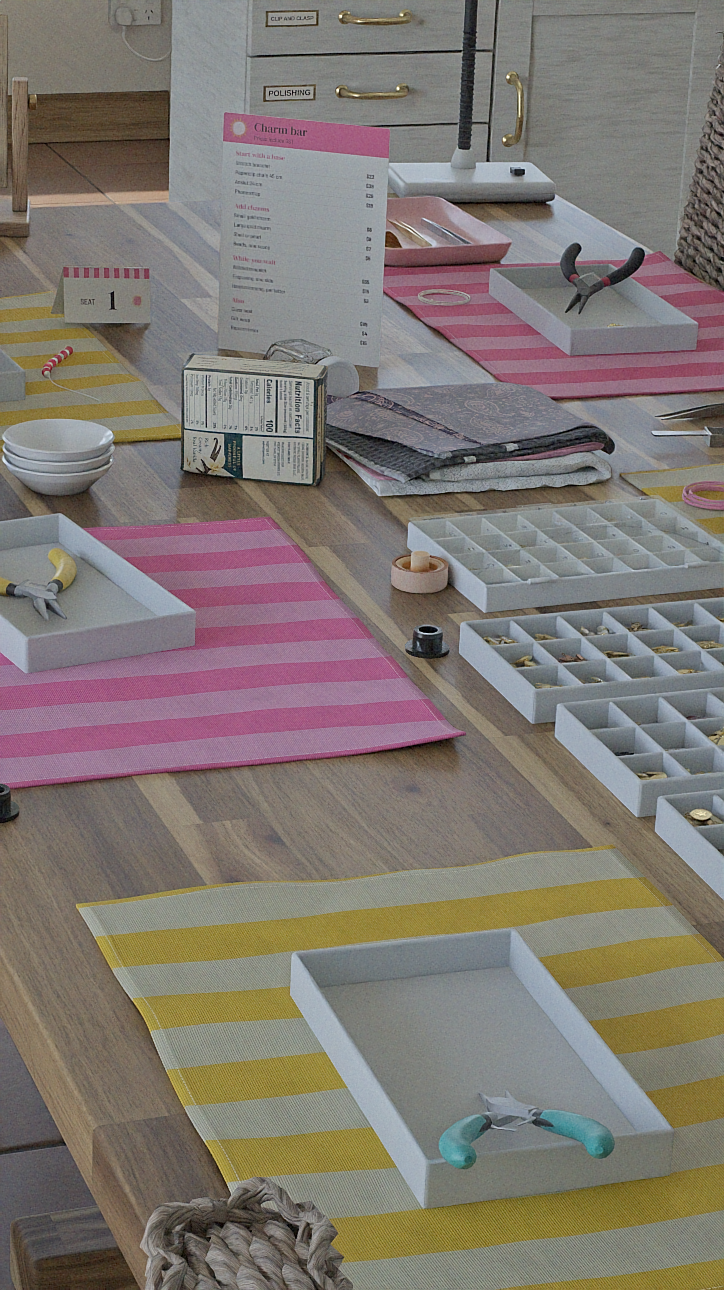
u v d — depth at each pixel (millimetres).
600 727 1935
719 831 1765
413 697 1974
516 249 3090
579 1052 1535
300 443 2353
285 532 2266
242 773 1856
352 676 2003
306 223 2649
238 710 1943
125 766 1853
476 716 1954
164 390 2586
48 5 6781
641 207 4825
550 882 1728
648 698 1939
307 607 2118
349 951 1591
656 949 1653
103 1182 1453
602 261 3049
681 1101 1506
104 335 2735
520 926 1678
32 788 1822
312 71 4549
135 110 6923
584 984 1618
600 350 2740
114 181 6563
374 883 1716
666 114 4781
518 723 1947
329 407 2495
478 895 1710
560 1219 1403
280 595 2138
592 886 1726
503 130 4688
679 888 1733
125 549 2213
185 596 2129
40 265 2952
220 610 2107
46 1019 1560
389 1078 1508
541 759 1895
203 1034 1547
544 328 2785
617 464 2451
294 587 2153
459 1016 1571
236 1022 1560
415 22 4576
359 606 2129
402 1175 1430
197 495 2336
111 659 2015
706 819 1783
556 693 1944
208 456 2369
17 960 1618
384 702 1965
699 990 1615
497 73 4651
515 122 4690
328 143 2619
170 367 2650
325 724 1926
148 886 1707
